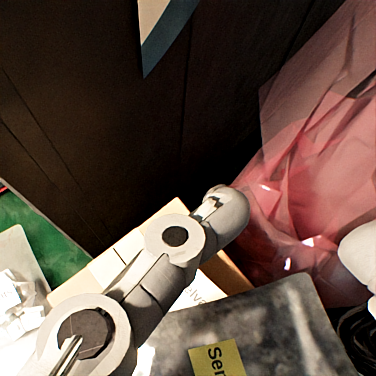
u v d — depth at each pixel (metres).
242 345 0.103
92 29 0.107
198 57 0.148
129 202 0.212
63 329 0.056
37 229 0.294
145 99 0.141
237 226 0.078
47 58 0.102
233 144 0.265
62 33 0.102
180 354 0.105
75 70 0.109
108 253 0.157
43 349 0.055
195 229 0.071
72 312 0.059
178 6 0.124
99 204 0.185
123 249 0.157
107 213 0.202
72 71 0.109
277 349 0.103
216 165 0.283
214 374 0.101
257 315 0.106
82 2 0.102
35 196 0.141
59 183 0.143
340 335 0.248
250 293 0.112
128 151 0.161
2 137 0.109
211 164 0.265
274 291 0.111
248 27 0.166
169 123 0.168
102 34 0.109
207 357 0.102
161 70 0.137
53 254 0.288
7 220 0.298
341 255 0.079
